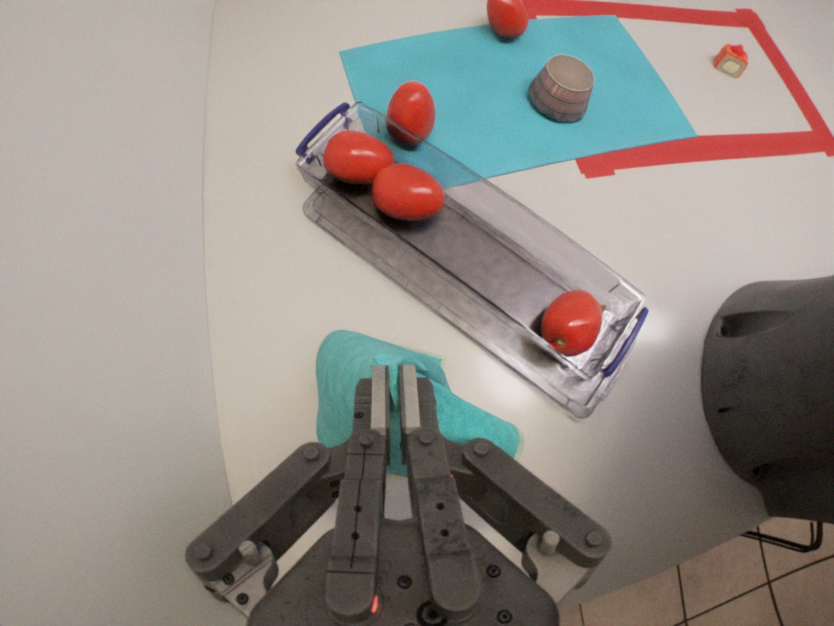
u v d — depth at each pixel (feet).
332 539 0.389
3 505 0.451
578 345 1.165
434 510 0.401
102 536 0.616
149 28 1.088
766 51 1.835
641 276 1.449
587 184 1.536
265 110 1.586
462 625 0.322
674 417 1.325
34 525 0.486
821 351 0.920
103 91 0.841
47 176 0.641
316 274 1.417
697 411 1.331
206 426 1.189
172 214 1.205
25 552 0.464
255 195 1.486
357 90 1.606
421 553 0.382
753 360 1.158
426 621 0.321
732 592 3.370
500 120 1.586
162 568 0.761
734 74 1.730
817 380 0.925
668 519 1.237
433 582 0.332
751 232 1.520
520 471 0.460
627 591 3.403
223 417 1.289
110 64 0.871
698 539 1.217
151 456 0.860
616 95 1.651
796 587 3.377
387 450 0.537
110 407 0.751
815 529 3.529
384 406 0.542
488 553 0.383
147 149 1.069
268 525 0.402
